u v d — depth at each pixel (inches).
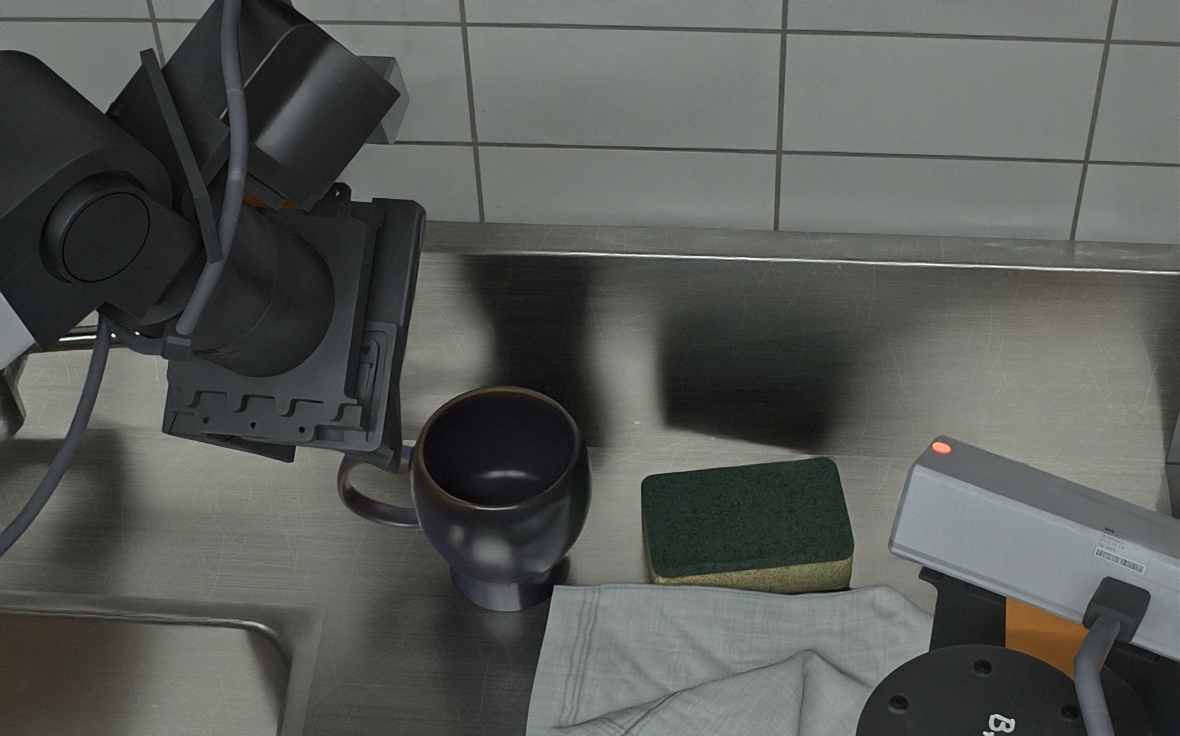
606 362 43.82
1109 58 38.06
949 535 19.90
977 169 40.33
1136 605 18.84
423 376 44.56
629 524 44.43
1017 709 18.16
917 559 20.13
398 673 42.05
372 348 31.55
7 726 46.69
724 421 44.94
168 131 26.79
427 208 42.18
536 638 42.54
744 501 43.09
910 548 20.12
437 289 42.55
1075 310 41.67
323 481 45.46
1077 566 19.43
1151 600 19.21
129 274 25.69
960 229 41.55
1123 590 19.07
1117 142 39.55
